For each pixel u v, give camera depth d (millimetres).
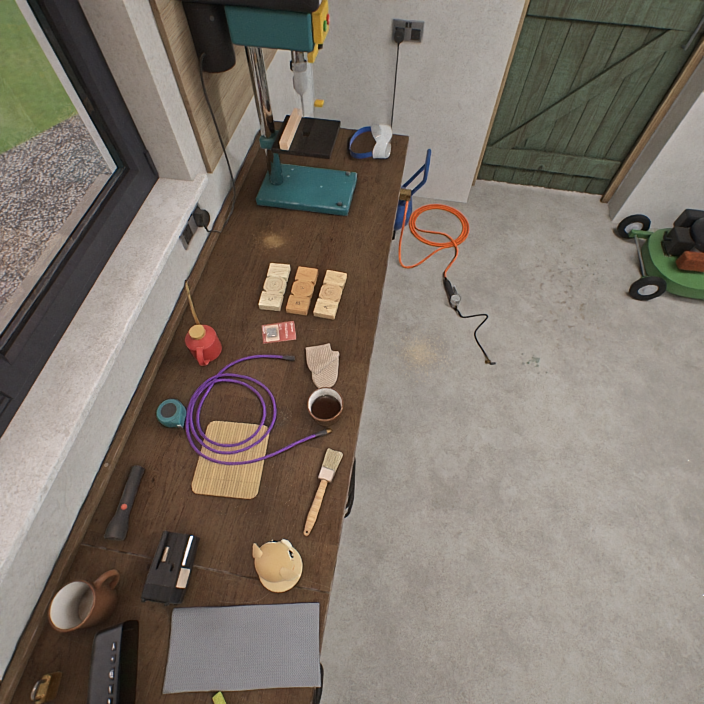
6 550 730
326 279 1269
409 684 1523
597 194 2820
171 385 1111
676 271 2320
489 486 1879
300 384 1118
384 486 1872
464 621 1622
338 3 1946
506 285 2445
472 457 1943
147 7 911
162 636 838
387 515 1812
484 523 1801
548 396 2100
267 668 813
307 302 1226
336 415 1025
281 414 1076
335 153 1599
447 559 1730
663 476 1911
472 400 2084
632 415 2057
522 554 1743
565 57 2175
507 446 1971
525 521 1807
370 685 1520
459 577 1697
